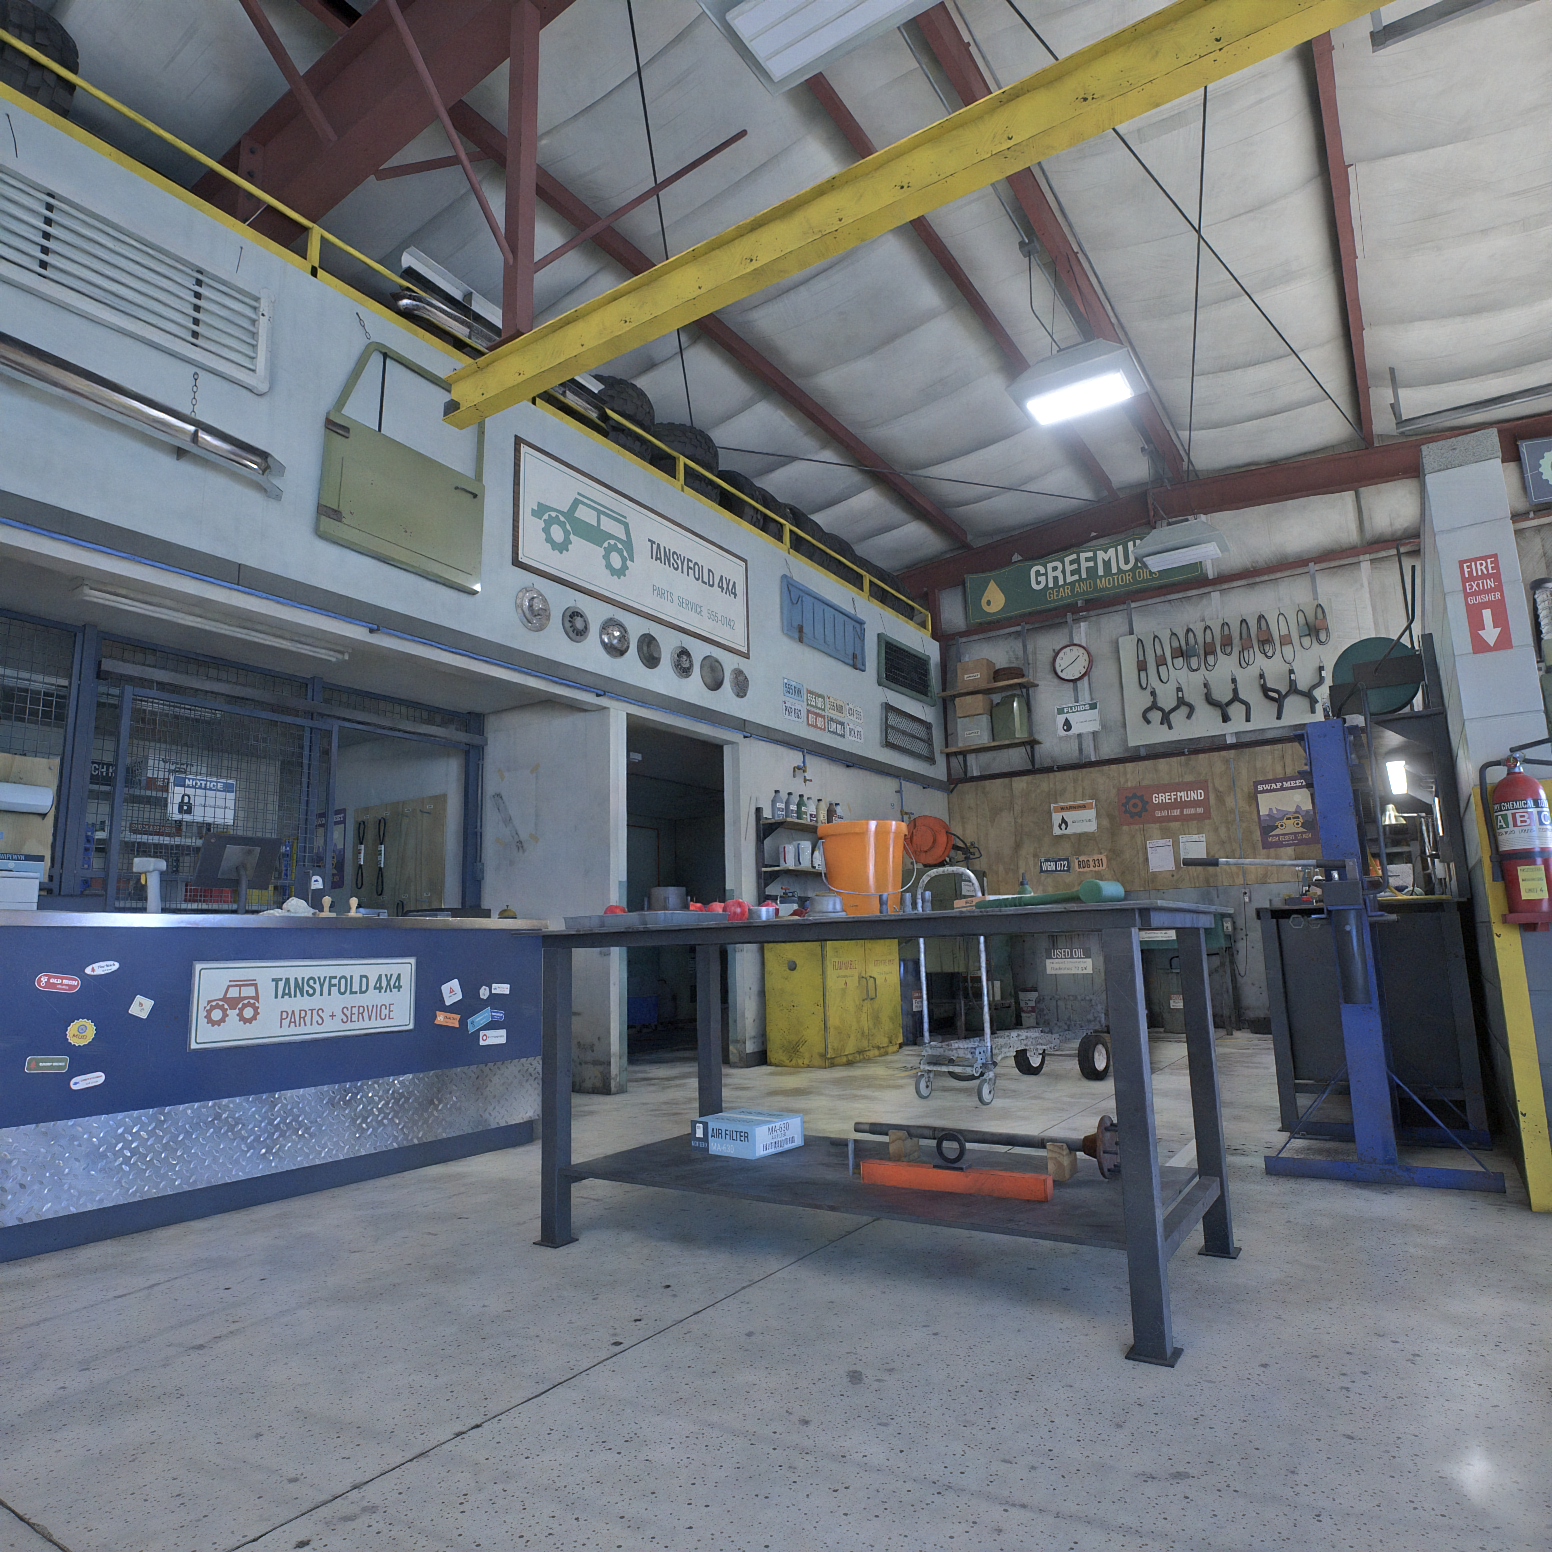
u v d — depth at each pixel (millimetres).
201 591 3934
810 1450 1538
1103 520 9646
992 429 8168
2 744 6296
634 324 3100
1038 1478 1434
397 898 6799
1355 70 4818
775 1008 6748
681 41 4668
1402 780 5136
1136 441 8767
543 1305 2219
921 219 5748
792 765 7605
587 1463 1516
